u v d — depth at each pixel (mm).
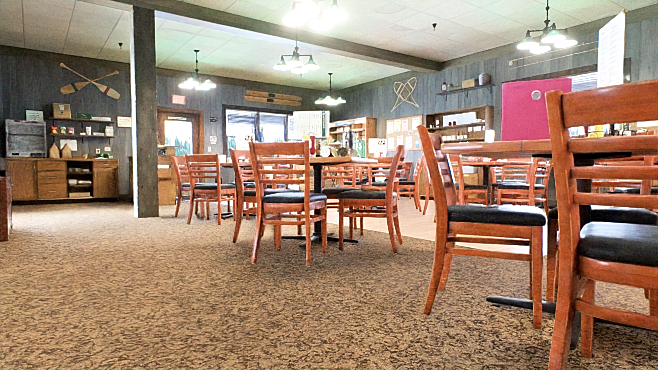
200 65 9499
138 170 5656
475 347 1513
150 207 5760
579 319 1653
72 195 8366
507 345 1531
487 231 1761
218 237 4010
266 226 4797
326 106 12521
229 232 4334
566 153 1060
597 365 1380
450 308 1938
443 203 1824
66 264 2873
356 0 5884
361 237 3997
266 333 1642
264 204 2894
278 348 1504
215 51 8384
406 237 3995
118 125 9222
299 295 2140
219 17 6251
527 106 1800
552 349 1113
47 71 8453
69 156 8318
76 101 8757
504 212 1741
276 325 1726
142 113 5663
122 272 2639
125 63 9270
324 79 10939
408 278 2475
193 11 6023
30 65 8290
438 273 1833
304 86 11838
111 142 9160
